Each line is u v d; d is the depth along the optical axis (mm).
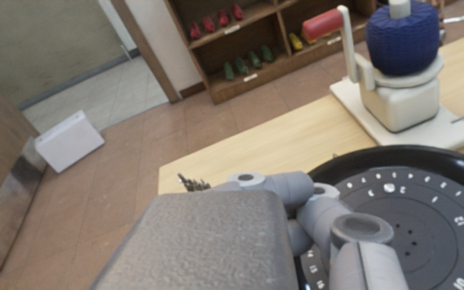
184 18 2172
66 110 3221
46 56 3503
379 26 361
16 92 3653
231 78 2197
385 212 152
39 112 3482
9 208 1954
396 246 138
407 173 163
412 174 162
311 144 477
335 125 490
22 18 3249
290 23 2330
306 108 546
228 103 2223
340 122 491
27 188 2165
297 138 498
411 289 124
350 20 2271
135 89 2988
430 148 170
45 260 1690
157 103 2610
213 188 104
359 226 93
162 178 543
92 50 3568
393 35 350
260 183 109
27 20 3268
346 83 534
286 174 115
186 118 2272
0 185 1958
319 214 107
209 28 2001
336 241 91
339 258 83
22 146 2278
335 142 463
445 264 126
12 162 2126
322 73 2085
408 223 144
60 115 3179
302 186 113
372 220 95
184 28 2161
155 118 2432
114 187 1959
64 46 3484
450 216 139
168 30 2209
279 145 501
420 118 403
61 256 1670
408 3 353
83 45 3519
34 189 2226
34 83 3639
